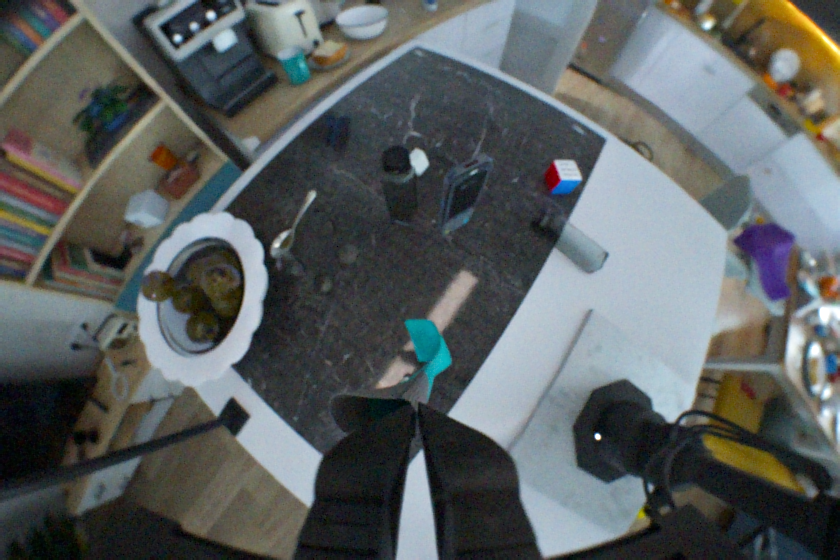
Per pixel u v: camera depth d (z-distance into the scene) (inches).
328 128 22.57
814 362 20.39
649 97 66.69
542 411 15.77
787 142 39.03
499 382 16.84
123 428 34.15
